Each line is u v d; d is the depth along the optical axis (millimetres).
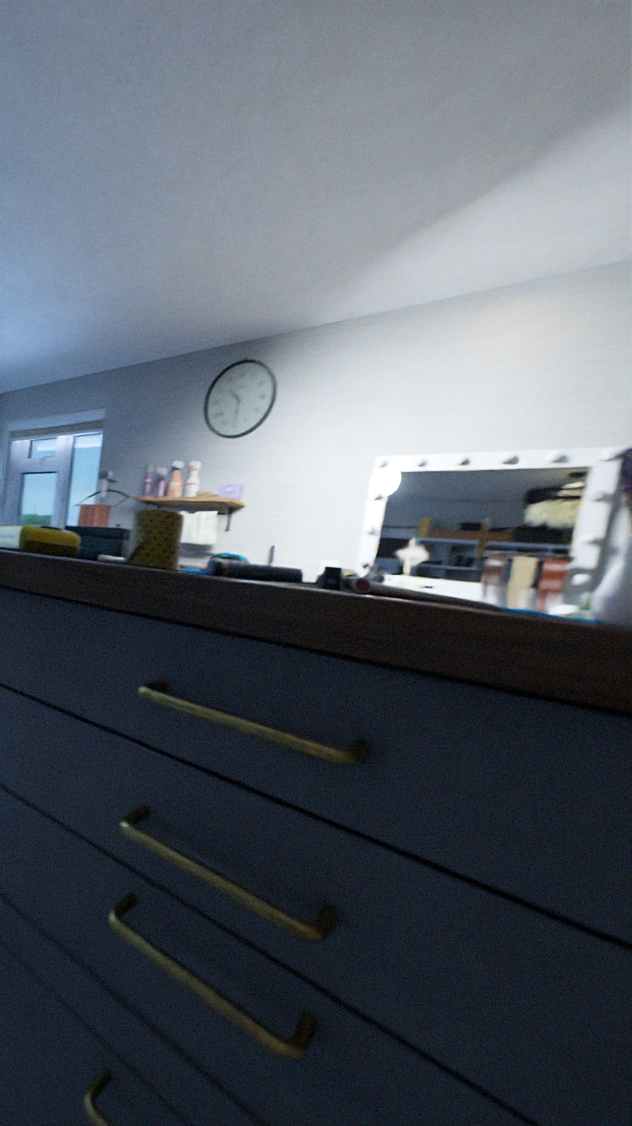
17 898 533
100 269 2354
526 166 1534
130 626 421
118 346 3162
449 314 2235
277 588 322
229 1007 324
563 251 1869
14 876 536
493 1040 263
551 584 1922
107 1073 439
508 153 1498
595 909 237
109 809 439
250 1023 314
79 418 3788
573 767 241
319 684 320
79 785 463
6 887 545
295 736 295
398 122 1444
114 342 3112
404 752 289
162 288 2448
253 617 333
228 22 1240
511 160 1520
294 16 1208
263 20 1225
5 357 3574
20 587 495
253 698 349
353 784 307
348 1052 310
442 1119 278
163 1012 408
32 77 1447
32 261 2358
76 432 3844
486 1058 265
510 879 257
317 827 321
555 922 246
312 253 2055
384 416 2409
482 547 759
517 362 2081
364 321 2464
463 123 1423
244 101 1439
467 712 269
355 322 2491
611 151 1451
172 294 2490
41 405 4045
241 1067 363
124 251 2196
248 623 336
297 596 314
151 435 3324
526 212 1709
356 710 305
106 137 1619
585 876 239
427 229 1844
